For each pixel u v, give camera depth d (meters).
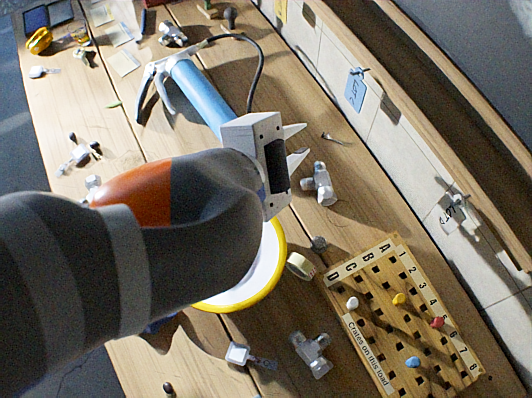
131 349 0.702
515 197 0.458
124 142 0.878
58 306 0.246
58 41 1.019
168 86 0.938
